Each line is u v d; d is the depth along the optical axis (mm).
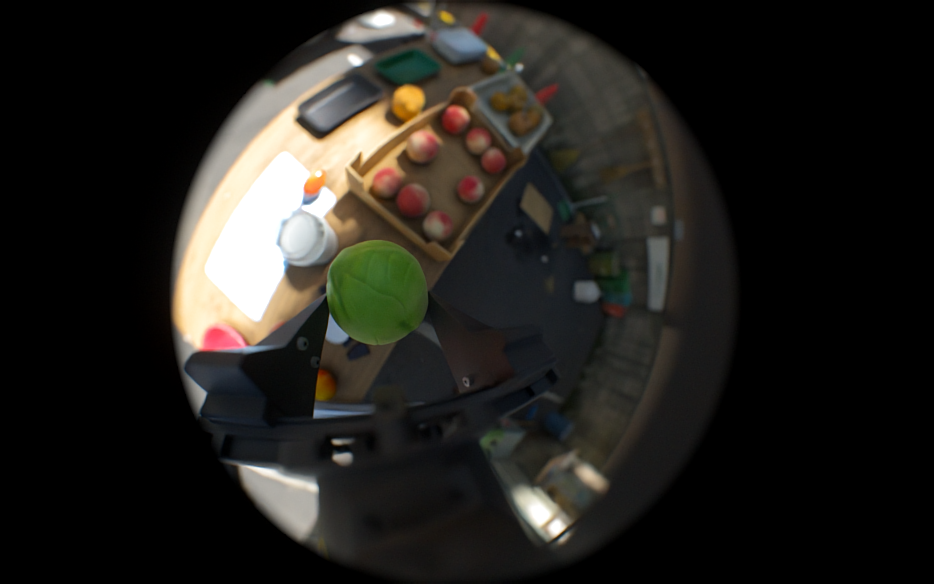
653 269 1674
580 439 2152
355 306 80
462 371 95
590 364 2892
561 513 617
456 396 65
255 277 249
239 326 233
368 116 302
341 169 309
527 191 1582
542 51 619
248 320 247
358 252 85
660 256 1442
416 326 111
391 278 87
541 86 950
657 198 1047
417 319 107
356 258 83
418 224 412
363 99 278
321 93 209
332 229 329
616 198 1484
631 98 535
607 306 2808
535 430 2480
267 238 253
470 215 466
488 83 373
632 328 2477
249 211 215
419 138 308
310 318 69
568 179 1784
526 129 458
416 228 412
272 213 249
